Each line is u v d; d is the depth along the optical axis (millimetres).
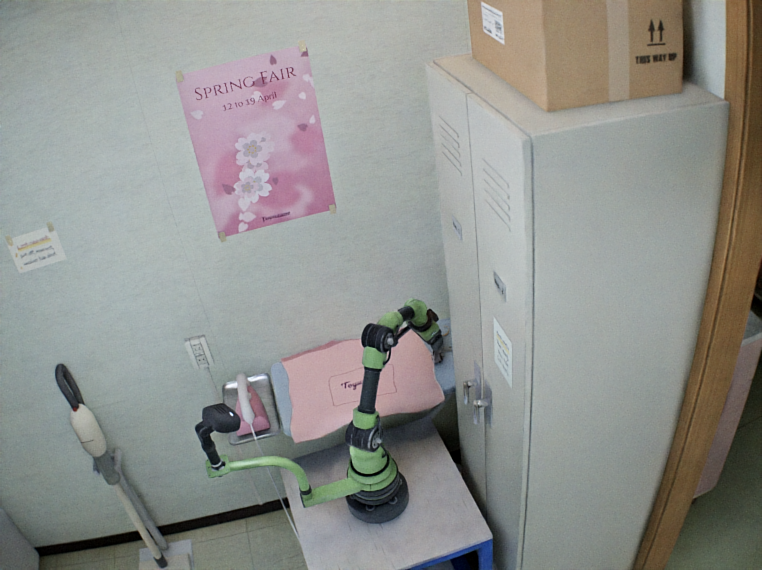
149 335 2073
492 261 1344
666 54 1074
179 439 2340
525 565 1755
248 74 1707
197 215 1895
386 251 2117
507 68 1218
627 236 1184
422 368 2079
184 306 2048
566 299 1230
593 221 1146
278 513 2652
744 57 985
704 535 2207
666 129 1076
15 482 2277
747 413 2645
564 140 1042
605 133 1052
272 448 2469
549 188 1086
